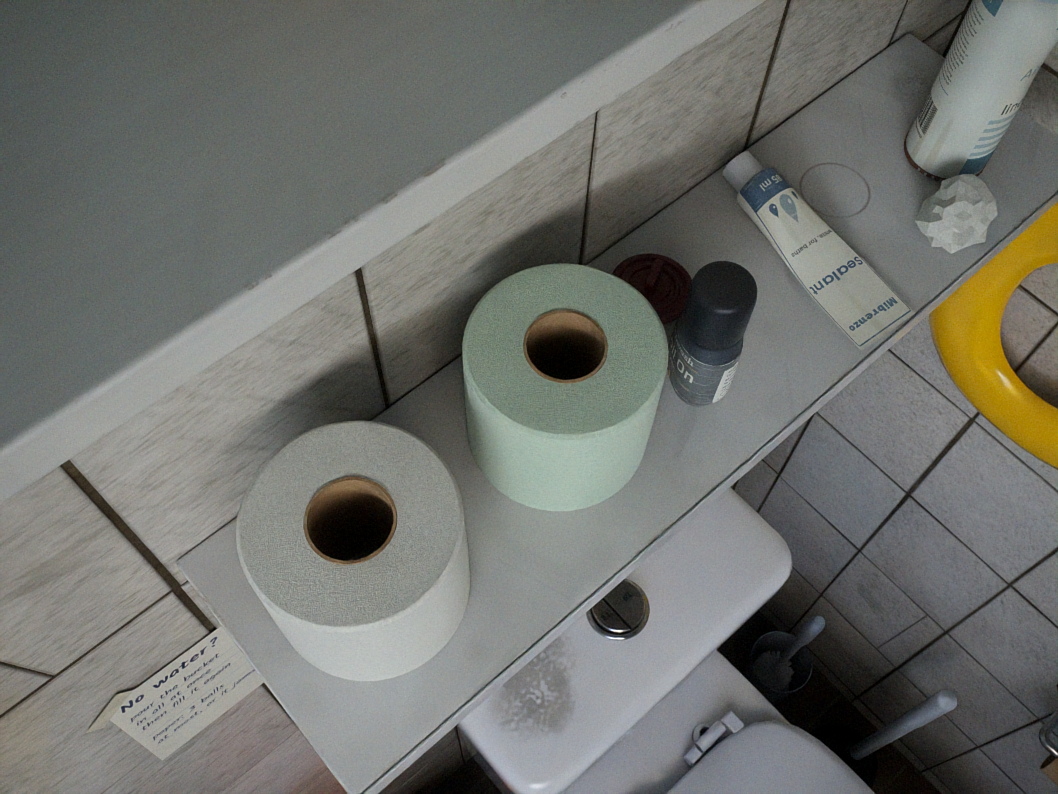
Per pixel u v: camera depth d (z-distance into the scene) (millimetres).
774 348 645
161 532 541
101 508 492
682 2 257
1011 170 717
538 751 1017
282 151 232
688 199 699
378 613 462
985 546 1248
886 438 1275
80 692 607
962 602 1361
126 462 476
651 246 680
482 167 241
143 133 234
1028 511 1147
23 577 485
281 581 468
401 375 606
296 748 1001
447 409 619
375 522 539
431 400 622
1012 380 983
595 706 1039
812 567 1639
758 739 1371
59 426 202
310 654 513
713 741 1382
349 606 463
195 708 743
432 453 500
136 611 585
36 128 234
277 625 508
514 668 552
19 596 493
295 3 254
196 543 576
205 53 246
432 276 550
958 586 1346
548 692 1044
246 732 863
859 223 692
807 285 658
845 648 1721
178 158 230
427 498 489
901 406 1214
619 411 513
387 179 229
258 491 489
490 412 515
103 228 221
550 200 580
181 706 722
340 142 234
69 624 544
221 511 570
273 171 229
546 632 557
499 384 519
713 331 549
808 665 1752
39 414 200
